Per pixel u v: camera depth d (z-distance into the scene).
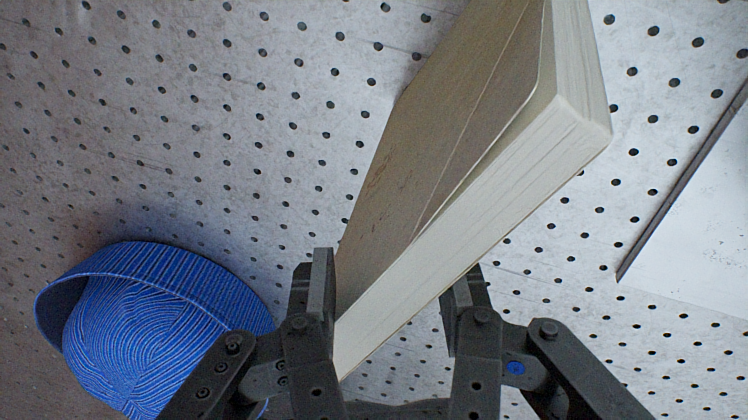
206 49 0.385
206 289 0.491
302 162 0.429
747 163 0.343
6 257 0.593
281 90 0.393
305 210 0.459
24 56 0.422
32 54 0.422
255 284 0.533
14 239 0.570
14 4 0.396
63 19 0.395
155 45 0.392
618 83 0.339
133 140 0.452
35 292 0.623
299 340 0.163
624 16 0.315
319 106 0.394
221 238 0.502
